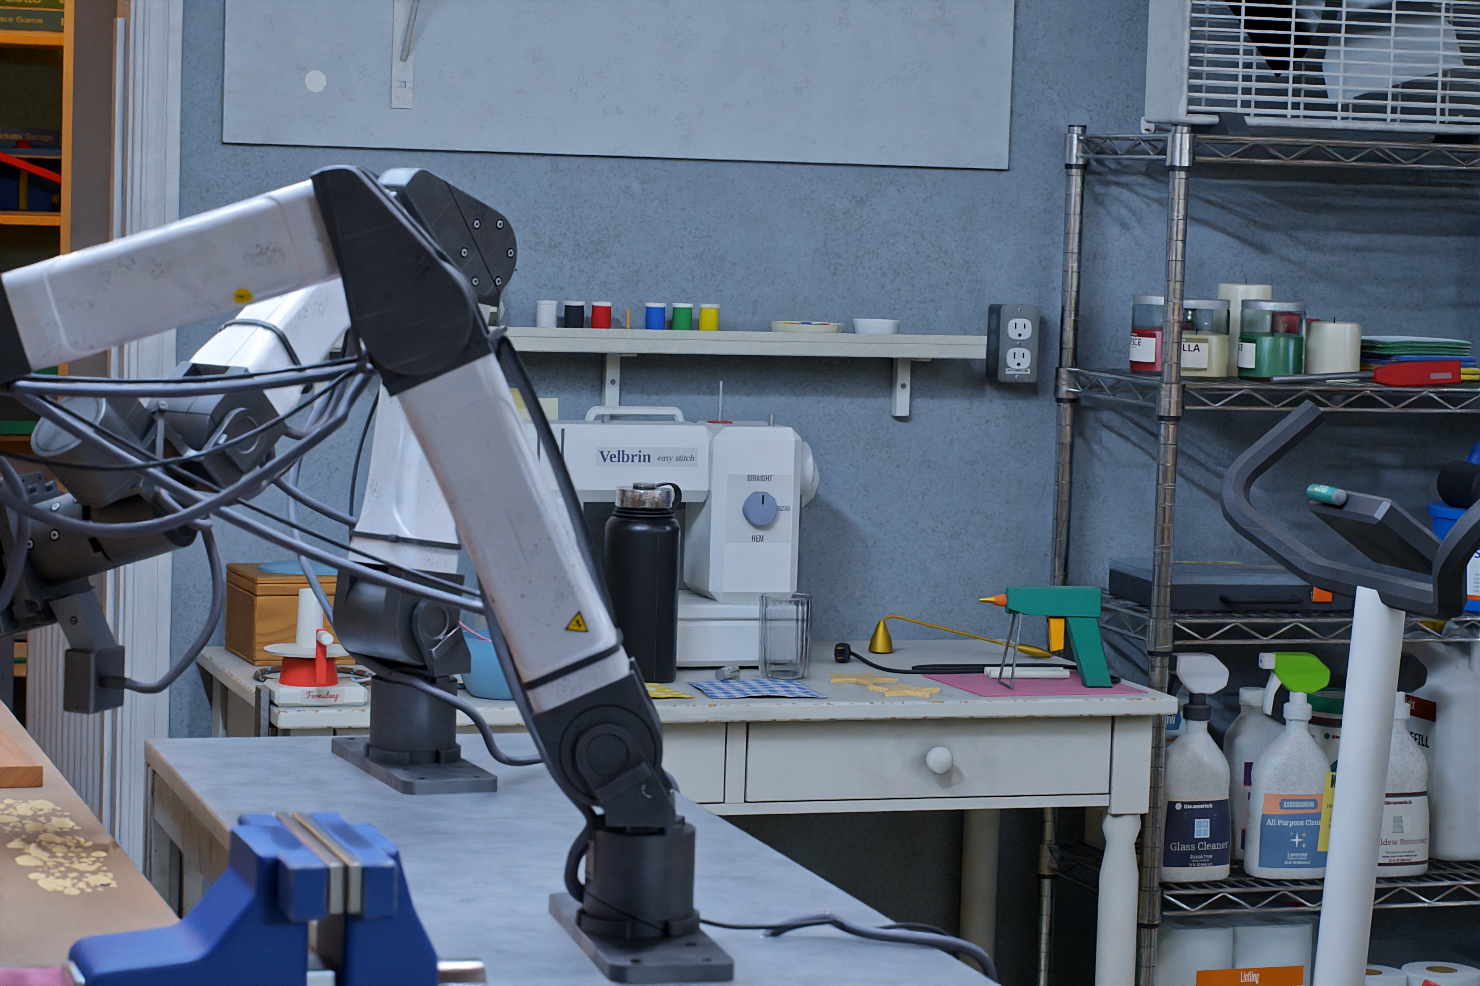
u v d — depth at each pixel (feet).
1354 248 16.553
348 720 13.450
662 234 15.536
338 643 14.619
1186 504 16.409
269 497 15.114
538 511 6.654
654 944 6.647
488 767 8.748
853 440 15.888
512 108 15.242
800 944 6.845
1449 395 16.568
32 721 18.239
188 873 8.942
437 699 8.504
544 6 15.245
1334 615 16.689
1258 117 15.237
